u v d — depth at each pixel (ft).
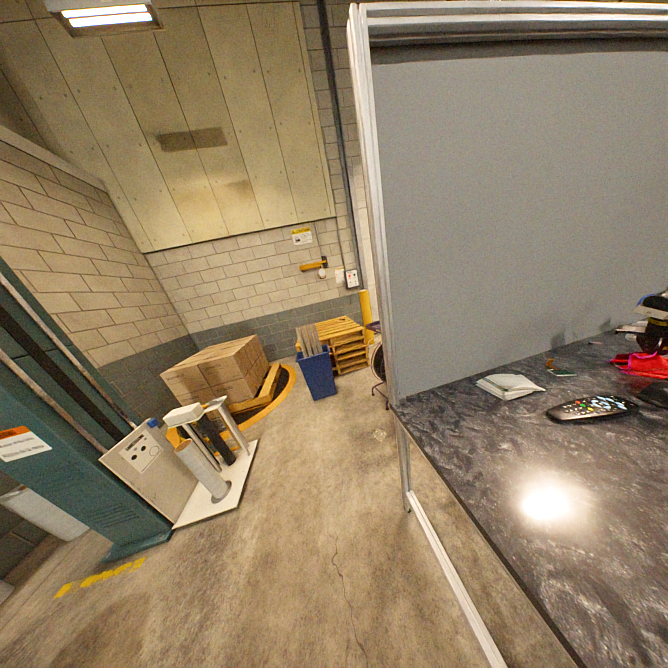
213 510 3.406
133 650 2.132
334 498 3.295
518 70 1.211
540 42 1.177
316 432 4.927
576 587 0.741
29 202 4.794
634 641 0.612
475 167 1.382
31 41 5.490
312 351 6.330
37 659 2.186
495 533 0.943
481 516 1.018
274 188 8.271
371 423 4.804
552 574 0.785
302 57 6.958
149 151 6.990
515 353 2.251
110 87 6.202
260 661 1.910
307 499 3.377
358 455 4.008
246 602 2.333
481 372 2.243
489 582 2.082
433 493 3.037
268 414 6.182
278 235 9.072
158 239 8.029
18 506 3.046
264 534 3.000
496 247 1.667
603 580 0.740
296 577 2.457
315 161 8.230
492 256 1.692
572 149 1.481
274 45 6.683
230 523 3.263
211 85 6.718
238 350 6.413
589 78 1.313
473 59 1.142
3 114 5.880
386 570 2.347
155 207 7.624
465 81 1.176
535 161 1.456
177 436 6.013
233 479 3.946
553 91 1.298
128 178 7.132
